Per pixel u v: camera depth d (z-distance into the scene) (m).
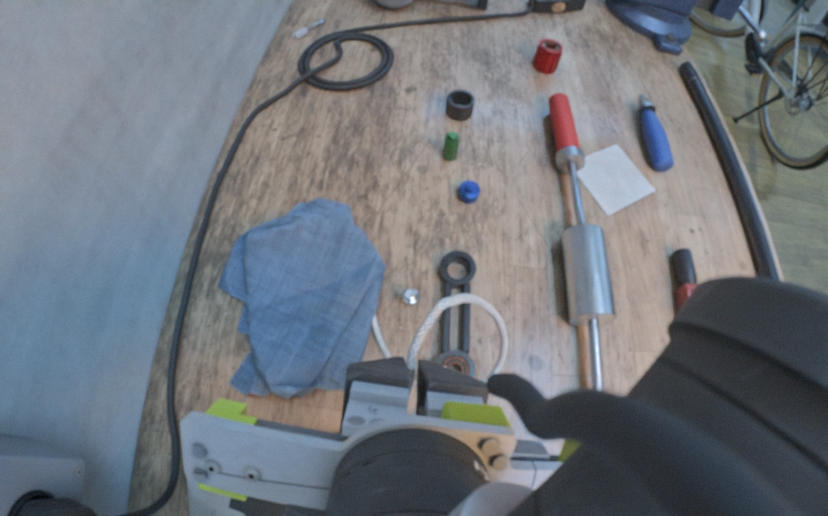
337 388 0.307
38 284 0.187
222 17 0.371
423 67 0.475
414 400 0.306
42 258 0.190
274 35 0.510
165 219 0.329
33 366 0.181
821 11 1.944
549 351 0.324
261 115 0.437
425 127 0.428
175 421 0.287
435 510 0.080
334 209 0.356
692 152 0.430
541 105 0.450
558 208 0.386
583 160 0.380
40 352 0.188
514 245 0.367
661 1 0.498
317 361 0.302
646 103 0.424
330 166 0.403
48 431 0.188
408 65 0.476
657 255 0.365
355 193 0.389
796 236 1.440
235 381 0.305
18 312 0.171
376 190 0.390
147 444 0.279
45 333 0.193
